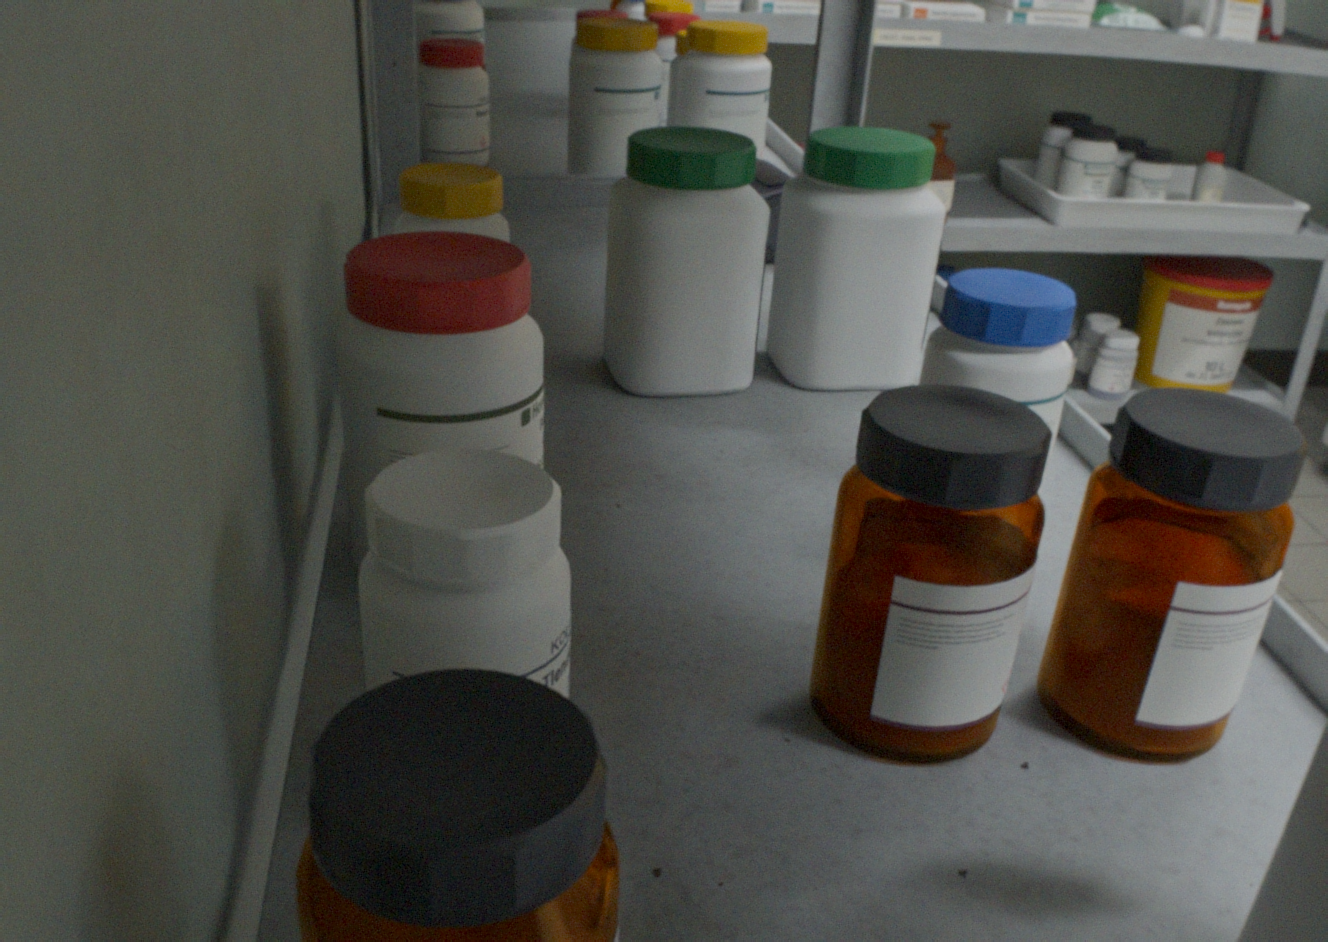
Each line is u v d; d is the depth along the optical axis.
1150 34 2.234
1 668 0.204
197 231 0.366
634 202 0.674
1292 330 3.073
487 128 1.175
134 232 0.294
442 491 0.375
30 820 0.216
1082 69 2.703
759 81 1.100
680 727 0.453
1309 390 3.133
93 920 0.250
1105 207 2.454
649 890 0.382
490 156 1.226
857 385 0.733
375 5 0.986
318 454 0.654
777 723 0.457
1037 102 2.730
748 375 0.724
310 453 0.620
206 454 0.371
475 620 0.364
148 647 0.299
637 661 0.488
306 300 0.621
